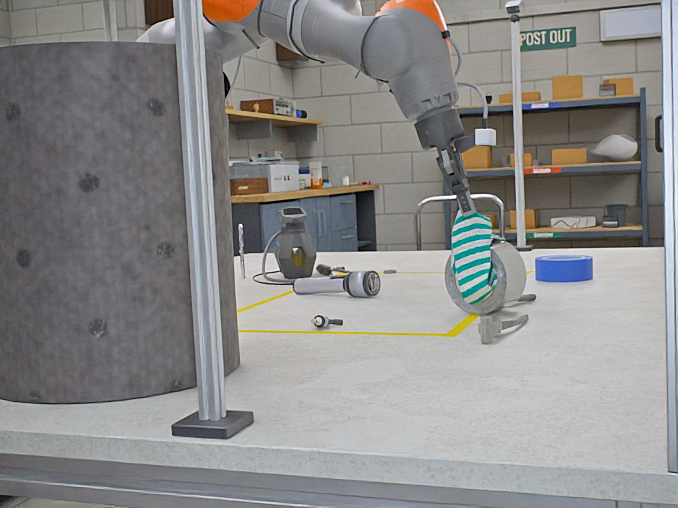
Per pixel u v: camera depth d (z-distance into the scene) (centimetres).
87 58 97.5
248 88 606.0
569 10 614.9
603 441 78.4
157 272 101.9
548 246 638.2
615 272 197.0
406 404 93.9
